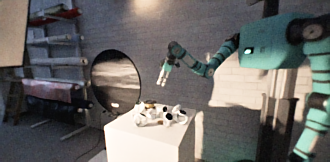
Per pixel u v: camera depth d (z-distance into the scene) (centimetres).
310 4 93.7
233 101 125.9
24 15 85.9
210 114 137.3
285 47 61.4
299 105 105.7
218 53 89.6
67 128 223.5
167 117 66.2
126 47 168.3
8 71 314.9
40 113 213.4
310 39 53.1
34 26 221.1
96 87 119.4
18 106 237.4
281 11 100.8
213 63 87.0
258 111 118.5
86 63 188.6
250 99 119.6
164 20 141.1
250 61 76.6
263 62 69.6
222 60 89.5
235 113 126.9
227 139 134.3
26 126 233.1
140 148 61.7
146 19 149.8
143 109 92.2
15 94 253.9
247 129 124.8
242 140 128.4
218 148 139.9
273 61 65.6
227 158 137.6
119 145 67.6
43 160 153.1
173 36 139.9
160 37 146.3
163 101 158.7
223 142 136.6
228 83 125.0
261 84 114.1
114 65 105.6
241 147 129.9
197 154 151.6
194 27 129.4
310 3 93.6
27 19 88.3
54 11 162.0
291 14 58.6
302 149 60.3
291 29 57.7
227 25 117.3
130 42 164.4
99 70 113.9
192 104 143.8
